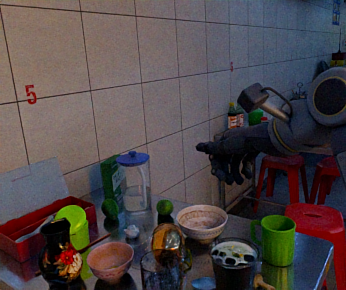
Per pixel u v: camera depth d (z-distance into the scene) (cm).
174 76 170.9
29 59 106.3
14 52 102.1
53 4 111.1
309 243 87.0
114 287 75.0
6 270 83.9
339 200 267.9
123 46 139.4
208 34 194.0
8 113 102.5
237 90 233.2
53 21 111.8
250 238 91.2
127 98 144.5
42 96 111.3
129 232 94.5
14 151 105.3
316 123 36.5
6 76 100.8
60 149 119.2
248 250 62.4
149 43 152.5
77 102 123.2
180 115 179.0
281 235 75.9
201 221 98.6
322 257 80.9
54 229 77.8
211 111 206.1
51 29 111.5
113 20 133.4
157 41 157.0
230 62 220.2
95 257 80.7
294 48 329.2
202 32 188.4
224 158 53.7
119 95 140.4
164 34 160.8
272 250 77.8
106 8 129.8
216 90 208.6
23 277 80.7
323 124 35.4
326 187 255.6
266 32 265.7
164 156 170.9
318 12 389.3
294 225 77.9
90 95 127.8
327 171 222.8
